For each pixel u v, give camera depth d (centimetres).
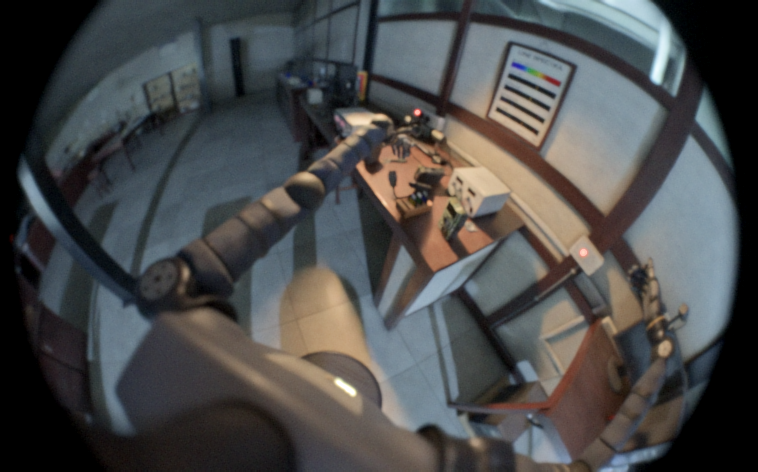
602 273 53.0
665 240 22.8
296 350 112.0
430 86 114.1
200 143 279.1
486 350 122.9
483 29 62.1
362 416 15.9
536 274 88.1
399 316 103.0
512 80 65.7
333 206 199.3
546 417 30.7
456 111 102.9
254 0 204.4
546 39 40.0
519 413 45.5
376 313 136.2
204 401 8.1
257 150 262.2
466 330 132.9
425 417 92.0
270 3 252.7
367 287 148.5
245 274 139.8
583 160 52.3
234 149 262.9
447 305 145.3
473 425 79.5
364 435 11.2
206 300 17.9
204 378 9.3
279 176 223.2
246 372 10.8
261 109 404.4
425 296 105.1
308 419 9.5
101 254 63.3
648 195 27.7
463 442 12.8
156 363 8.3
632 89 19.4
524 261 94.2
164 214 163.1
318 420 9.8
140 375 6.8
